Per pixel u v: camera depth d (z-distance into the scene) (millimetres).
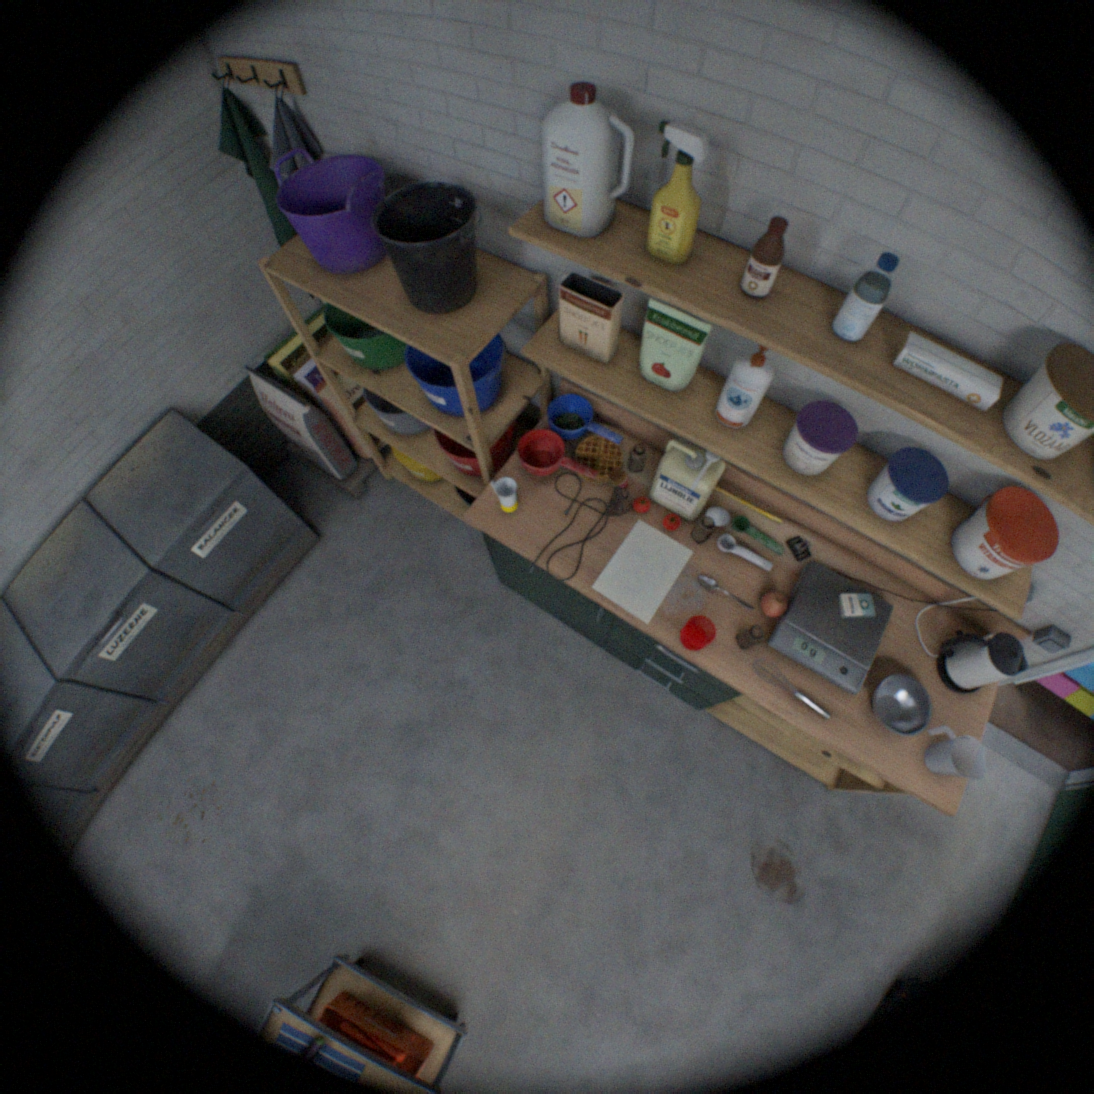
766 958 1908
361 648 2497
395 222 1379
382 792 2218
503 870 2083
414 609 2579
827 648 1539
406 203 1368
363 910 2008
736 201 1054
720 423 1402
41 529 1877
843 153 857
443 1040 1628
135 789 2191
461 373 1413
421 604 2590
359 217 1396
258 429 2685
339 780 2238
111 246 1621
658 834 2137
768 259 965
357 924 1983
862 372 971
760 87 847
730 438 1381
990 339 950
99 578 1800
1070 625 1361
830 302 1053
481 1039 1791
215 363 2266
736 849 2102
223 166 1819
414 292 1409
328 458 2563
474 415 1596
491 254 1627
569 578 1693
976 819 2096
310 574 2664
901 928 1920
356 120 1457
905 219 882
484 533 1993
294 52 1339
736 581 1687
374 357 1865
